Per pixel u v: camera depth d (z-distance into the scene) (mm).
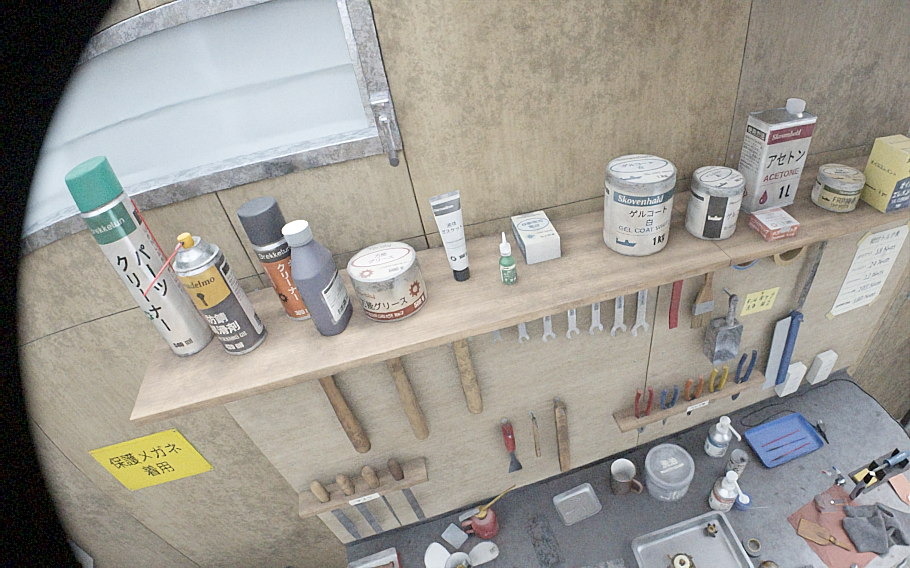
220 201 666
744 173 844
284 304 678
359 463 1080
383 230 788
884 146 816
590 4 670
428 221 806
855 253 1237
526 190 833
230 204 671
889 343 1809
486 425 1151
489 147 760
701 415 1505
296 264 593
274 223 601
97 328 700
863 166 1012
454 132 726
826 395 1688
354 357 634
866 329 1551
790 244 796
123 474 905
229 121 636
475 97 703
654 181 697
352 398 944
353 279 642
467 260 734
